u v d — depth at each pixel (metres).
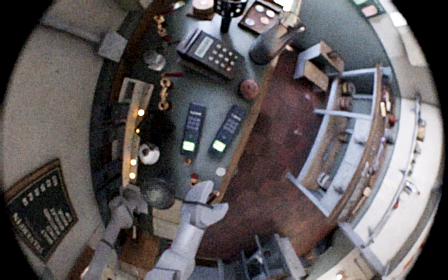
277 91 1.215
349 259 1.300
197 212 0.276
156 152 0.352
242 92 0.328
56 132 0.119
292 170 1.519
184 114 0.375
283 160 1.461
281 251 1.533
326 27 0.487
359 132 0.654
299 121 1.330
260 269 1.688
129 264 0.315
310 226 2.034
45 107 0.069
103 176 0.246
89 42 0.111
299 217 1.856
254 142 1.365
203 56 0.278
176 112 0.371
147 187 0.326
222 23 0.248
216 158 0.425
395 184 0.357
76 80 0.135
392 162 0.445
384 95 0.375
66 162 0.166
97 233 0.300
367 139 0.543
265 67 0.346
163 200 0.348
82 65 0.132
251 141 1.359
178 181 0.441
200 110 0.356
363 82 0.717
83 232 0.212
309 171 1.290
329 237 2.367
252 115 0.392
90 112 0.230
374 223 0.458
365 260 0.819
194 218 0.272
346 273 1.073
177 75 0.299
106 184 0.272
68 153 0.172
